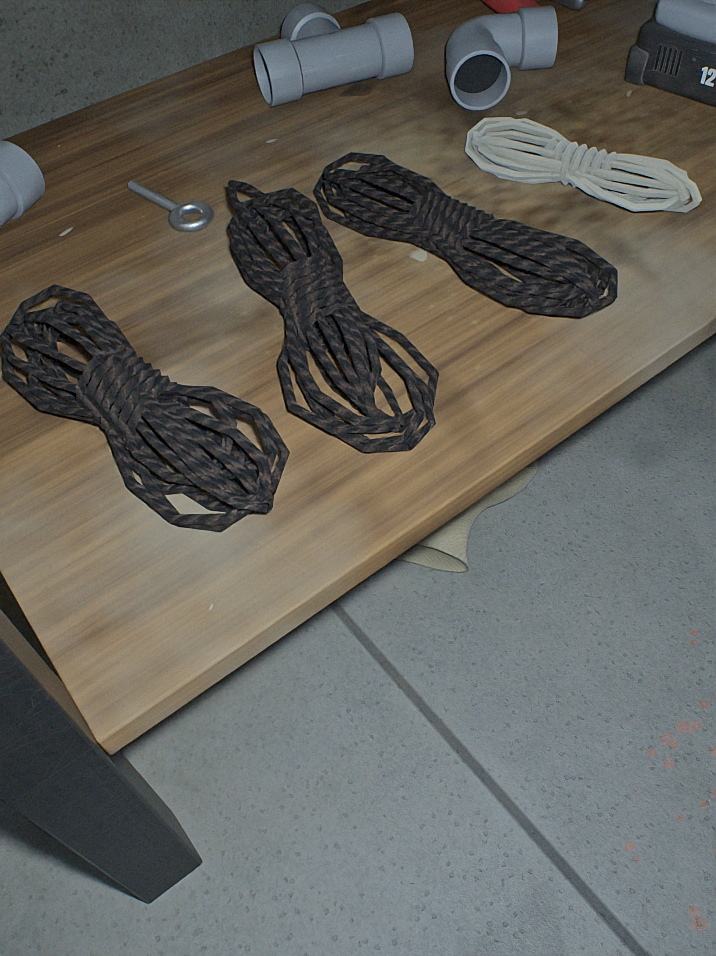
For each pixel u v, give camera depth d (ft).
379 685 1.795
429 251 1.673
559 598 1.906
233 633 1.164
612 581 1.926
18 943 1.501
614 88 2.114
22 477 1.373
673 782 1.624
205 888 1.549
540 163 1.768
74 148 2.073
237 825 1.621
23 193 1.805
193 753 1.720
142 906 1.534
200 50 2.428
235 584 1.216
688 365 2.365
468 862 1.553
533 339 1.516
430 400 1.387
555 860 1.545
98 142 2.084
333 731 1.734
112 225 1.836
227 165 1.971
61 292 1.513
